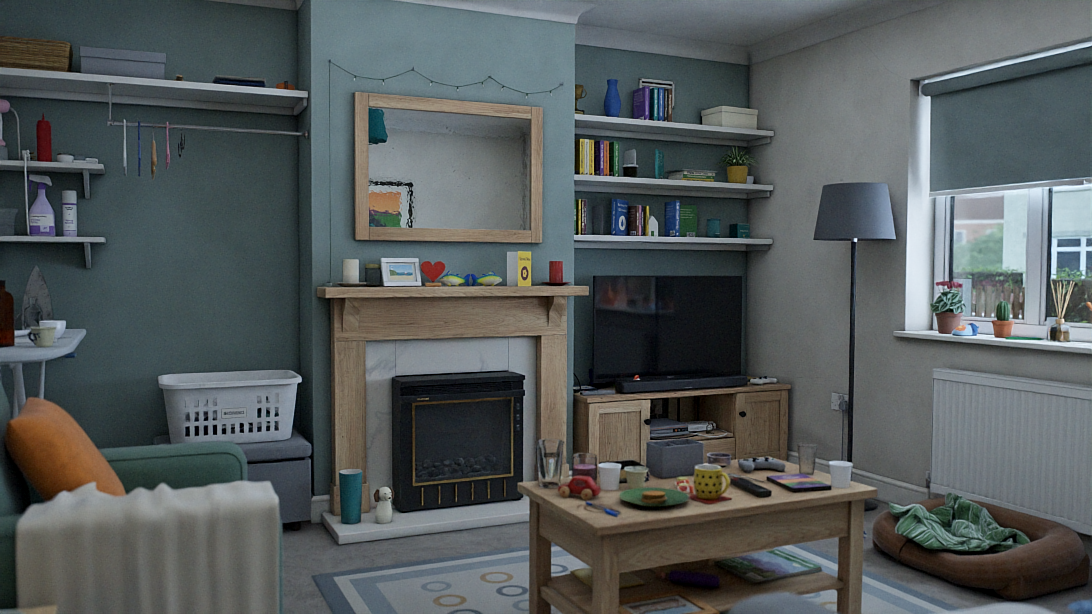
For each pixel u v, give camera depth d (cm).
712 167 523.9
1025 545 312.4
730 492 273.7
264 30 415.6
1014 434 363.2
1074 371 348.9
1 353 260.0
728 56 524.0
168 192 401.2
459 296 403.7
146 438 401.6
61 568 181.0
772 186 513.1
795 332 498.8
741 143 529.3
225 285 413.2
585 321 492.9
